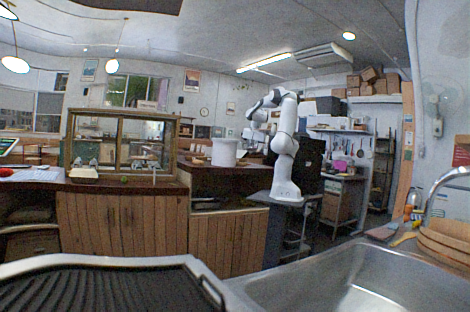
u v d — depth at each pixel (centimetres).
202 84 804.7
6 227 100.8
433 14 162.9
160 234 152.7
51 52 489.4
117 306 24.7
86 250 122.9
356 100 520.8
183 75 766.0
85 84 592.1
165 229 154.6
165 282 35.5
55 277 26.3
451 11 154.9
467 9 149.2
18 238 104.5
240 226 184.6
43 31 382.1
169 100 751.0
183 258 45.4
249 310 28.9
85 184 125.0
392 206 439.6
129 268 36.2
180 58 682.1
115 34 451.9
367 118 345.7
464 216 124.6
